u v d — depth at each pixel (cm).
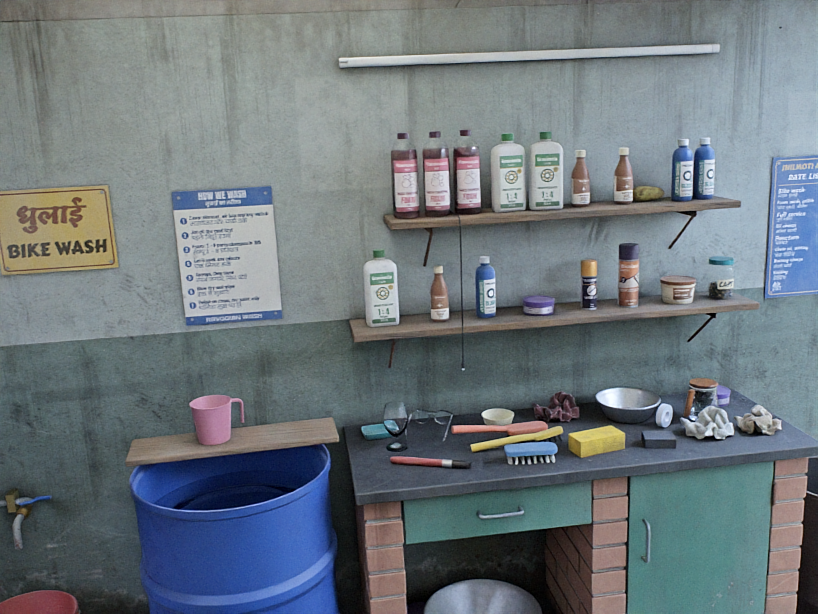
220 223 251.4
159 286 253.6
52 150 240.3
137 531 270.8
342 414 271.6
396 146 254.1
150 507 213.3
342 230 257.7
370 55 246.8
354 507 279.9
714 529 245.9
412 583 289.7
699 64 261.7
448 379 274.1
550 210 249.8
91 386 257.7
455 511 232.3
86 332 253.7
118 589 274.6
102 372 257.2
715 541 246.9
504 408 279.4
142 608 277.4
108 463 264.2
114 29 235.2
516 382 277.8
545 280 271.0
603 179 265.9
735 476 242.7
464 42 249.8
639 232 271.8
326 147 251.2
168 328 257.0
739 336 285.7
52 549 268.1
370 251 260.5
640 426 259.6
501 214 245.8
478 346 272.9
